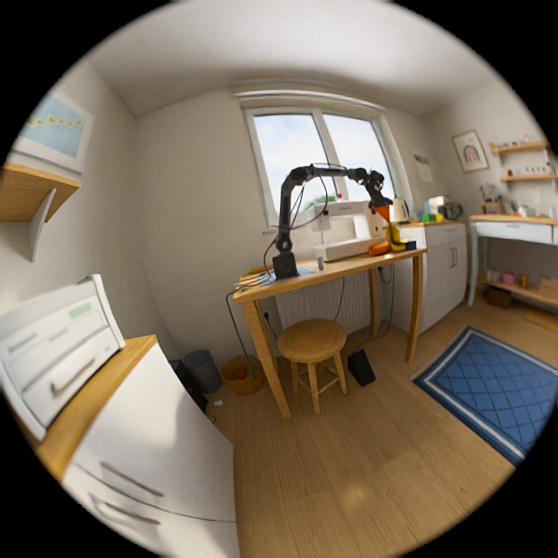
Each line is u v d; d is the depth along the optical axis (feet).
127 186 2.518
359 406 2.209
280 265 2.077
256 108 3.174
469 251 4.086
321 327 2.541
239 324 3.902
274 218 3.904
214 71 1.755
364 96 2.913
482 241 3.325
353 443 1.570
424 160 3.884
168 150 2.733
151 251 3.195
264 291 1.764
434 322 3.164
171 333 3.645
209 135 2.855
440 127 2.868
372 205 2.214
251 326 1.885
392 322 4.259
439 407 1.426
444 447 0.764
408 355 2.665
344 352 3.774
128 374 0.753
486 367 1.354
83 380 0.444
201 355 3.591
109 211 2.006
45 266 0.643
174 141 2.702
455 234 2.808
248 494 0.971
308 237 3.777
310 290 3.673
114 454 0.259
